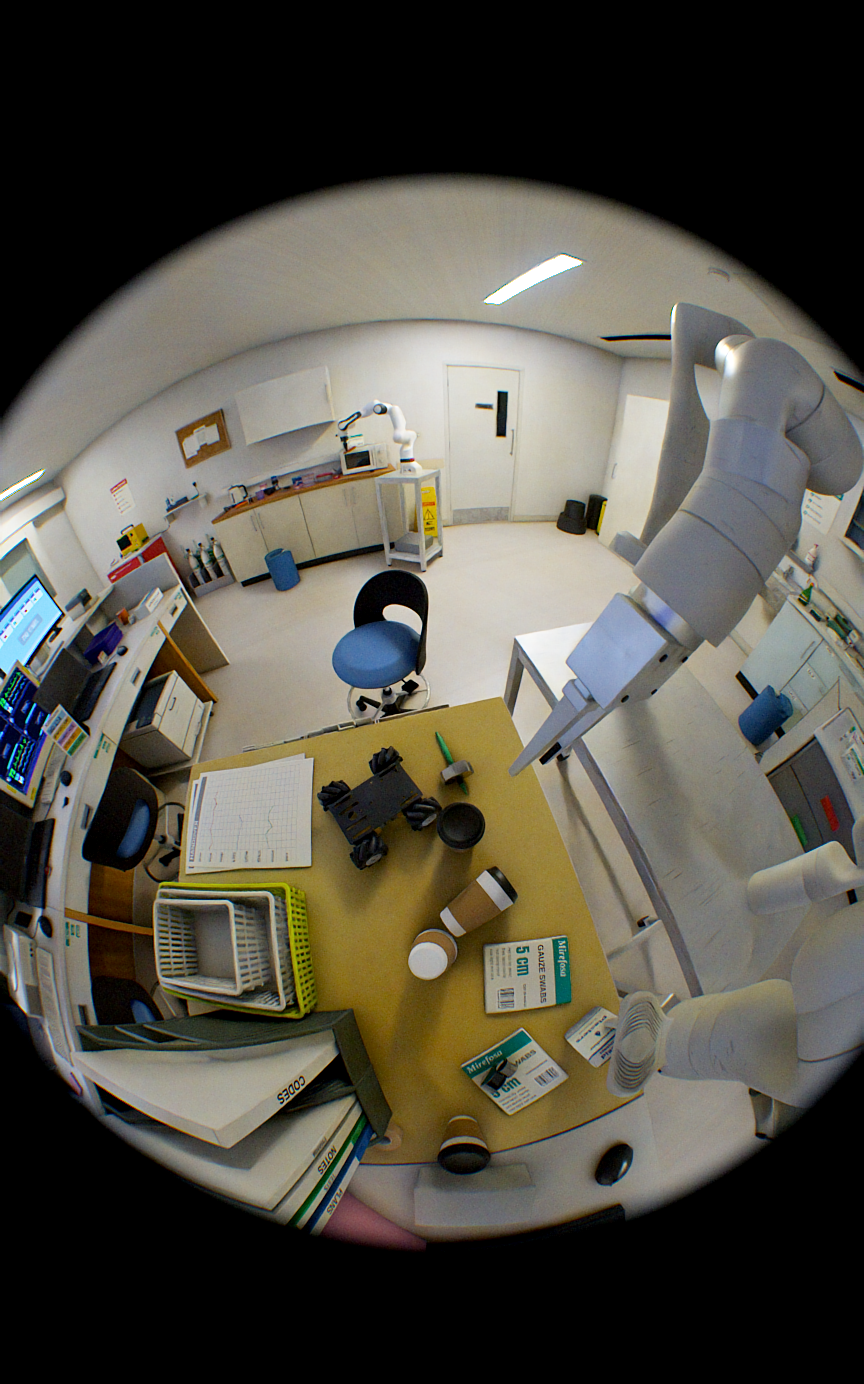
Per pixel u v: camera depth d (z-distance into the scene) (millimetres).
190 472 1920
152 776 1405
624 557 185
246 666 2051
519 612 2306
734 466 77
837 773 440
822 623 1009
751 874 356
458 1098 212
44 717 610
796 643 1209
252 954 299
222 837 454
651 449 1903
